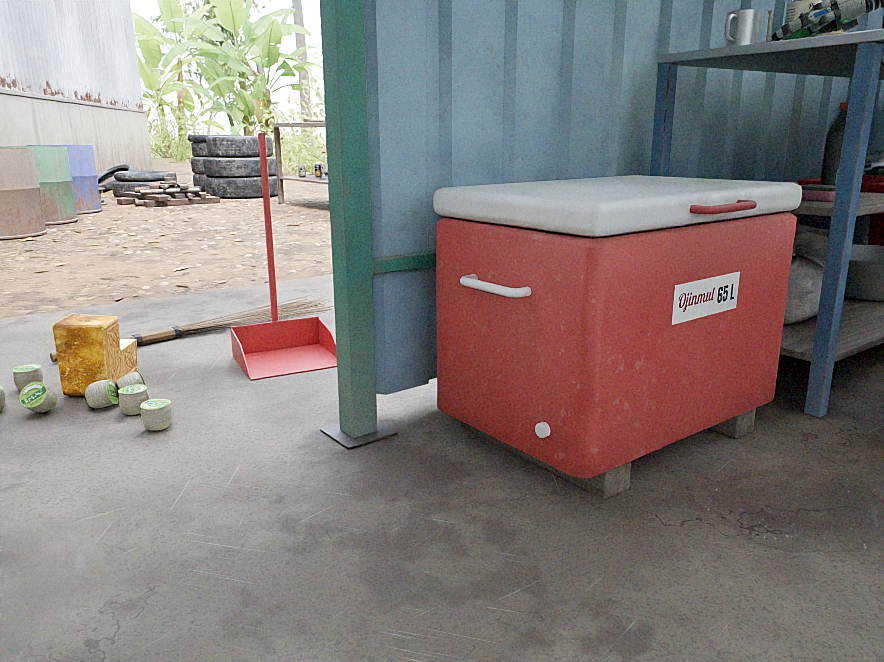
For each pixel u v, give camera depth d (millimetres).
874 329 1767
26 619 946
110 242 4182
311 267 3396
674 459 1386
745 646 888
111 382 1665
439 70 1524
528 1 1607
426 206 1551
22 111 6166
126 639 905
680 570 1038
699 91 2078
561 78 1745
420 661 862
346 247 1365
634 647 885
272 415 1609
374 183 1471
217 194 6927
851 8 1725
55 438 1498
